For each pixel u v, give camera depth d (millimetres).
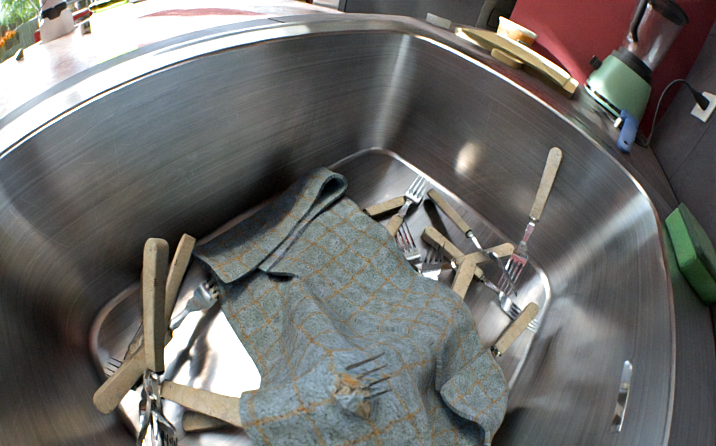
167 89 178
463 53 308
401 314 260
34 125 113
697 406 77
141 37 426
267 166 323
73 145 143
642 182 235
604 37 463
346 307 259
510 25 561
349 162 431
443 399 229
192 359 242
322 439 133
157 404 173
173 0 772
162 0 798
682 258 147
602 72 441
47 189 141
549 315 322
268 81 246
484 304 330
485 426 198
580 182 285
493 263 370
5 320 104
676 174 311
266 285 294
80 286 208
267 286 293
